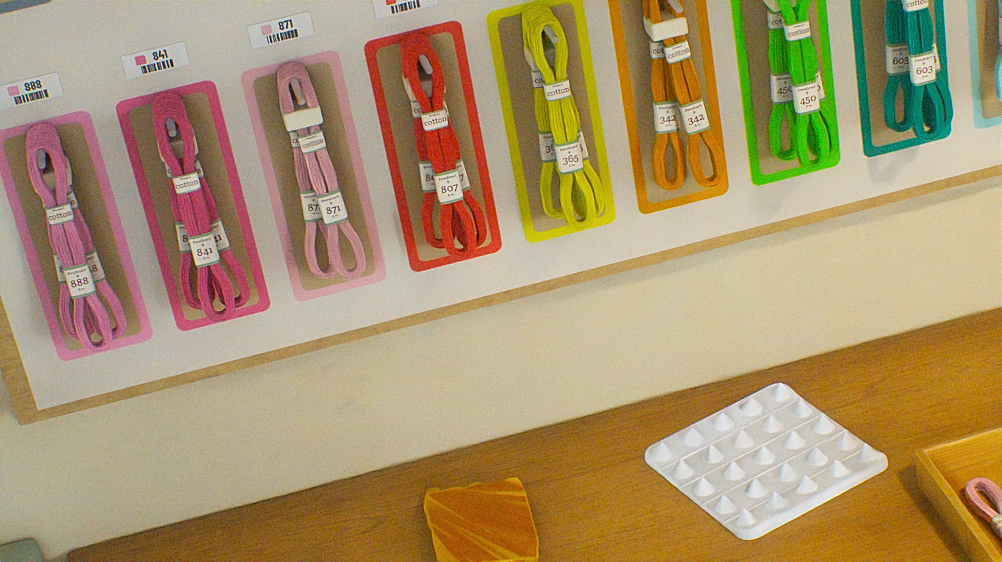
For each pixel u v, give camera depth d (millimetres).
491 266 1568
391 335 1603
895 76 1537
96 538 1633
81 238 1448
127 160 1470
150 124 1461
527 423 1665
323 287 1547
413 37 1462
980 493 1517
